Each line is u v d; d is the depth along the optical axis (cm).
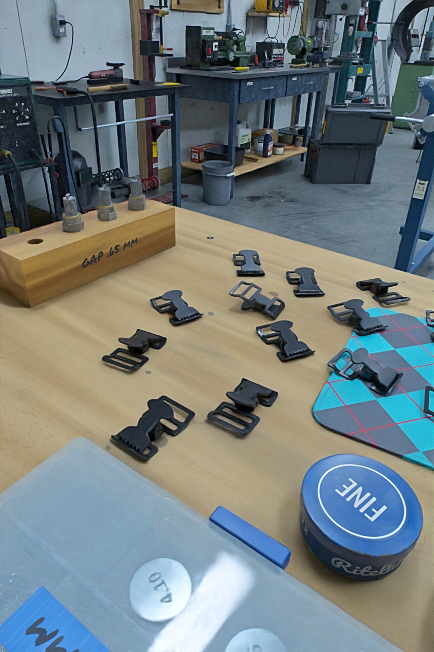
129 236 55.8
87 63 301.8
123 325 46.0
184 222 71.1
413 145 563.5
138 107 348.9
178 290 48.9
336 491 26.5
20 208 284.9
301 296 52.2
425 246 261.2
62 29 274.7
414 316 48.6
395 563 24.8
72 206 50.9
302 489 26.6
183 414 35.6
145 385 38.4
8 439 32.9
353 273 57.6
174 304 47.4
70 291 51.6
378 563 23.7
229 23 398.1
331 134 386.1
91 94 233.2
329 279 56.0
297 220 334.0
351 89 644.7
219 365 41.0
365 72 566.1
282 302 49.6
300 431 34.5
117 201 294.4
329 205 365.6
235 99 333.0
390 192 401.2
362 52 570.3
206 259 59.8
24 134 206.7
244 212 345.4
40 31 270.2
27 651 18.2
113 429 34.1
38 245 48.6
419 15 759.8
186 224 70.4
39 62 276.0
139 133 358.5
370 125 384.2
